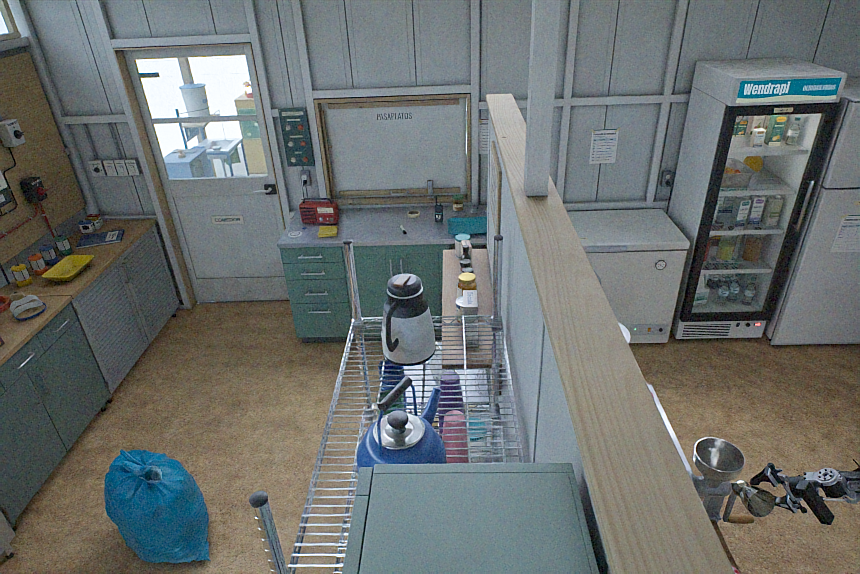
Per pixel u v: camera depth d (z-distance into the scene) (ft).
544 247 3.507
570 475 2.277
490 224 7.735
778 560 8.852
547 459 3.260
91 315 11.913
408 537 2.065
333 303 13.535
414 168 14.106
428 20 12.263
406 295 4.641
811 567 8.731
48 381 10.600
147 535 8.700
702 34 12.242
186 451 11.373
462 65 12.709
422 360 4.905
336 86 13.021
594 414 2.236
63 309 11.048
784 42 12.274
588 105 13.069
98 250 12.944
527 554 1.987
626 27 12.217
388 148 13.866
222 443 11.522
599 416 2.225
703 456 6.124
